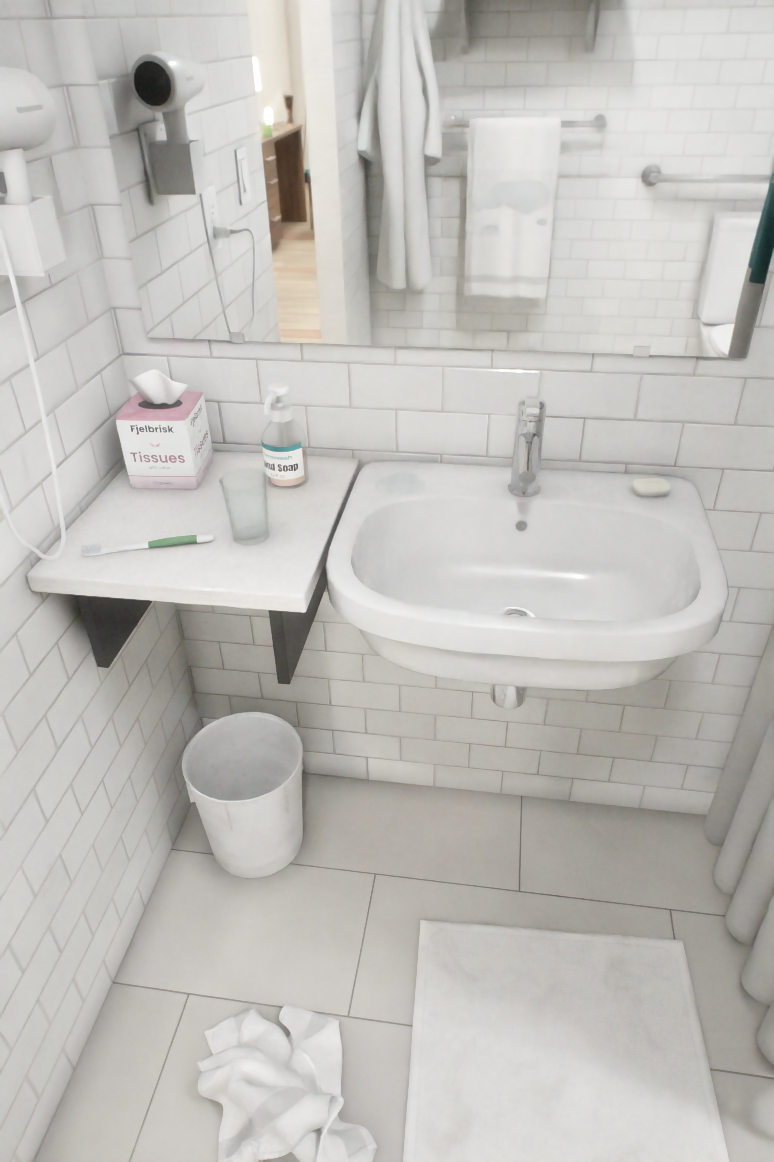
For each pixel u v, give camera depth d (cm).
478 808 183.0
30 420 112.0
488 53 103.8
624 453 133.6
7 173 93.4
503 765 180.7
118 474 137.2
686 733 167.1
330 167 114.4
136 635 150.3
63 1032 134.0
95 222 124.6
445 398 132.7
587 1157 126.4
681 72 102.0
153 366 137.1
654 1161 125.9
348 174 114.5
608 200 111.6
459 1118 131.2
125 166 118.4
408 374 131.2
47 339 114.6
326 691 175.5
